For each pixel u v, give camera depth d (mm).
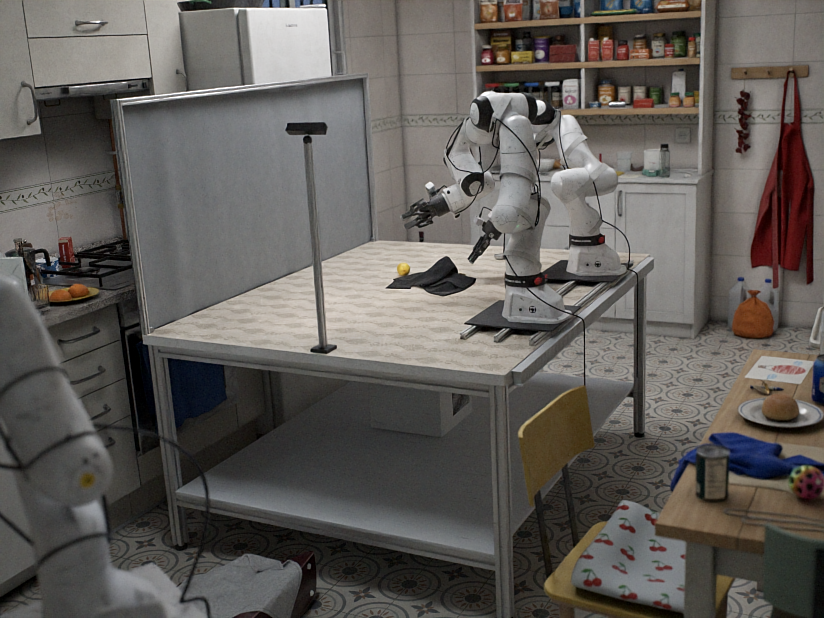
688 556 2042
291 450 3775
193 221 3558
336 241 4434
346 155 4447
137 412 3648
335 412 4138
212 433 4084
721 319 5927
